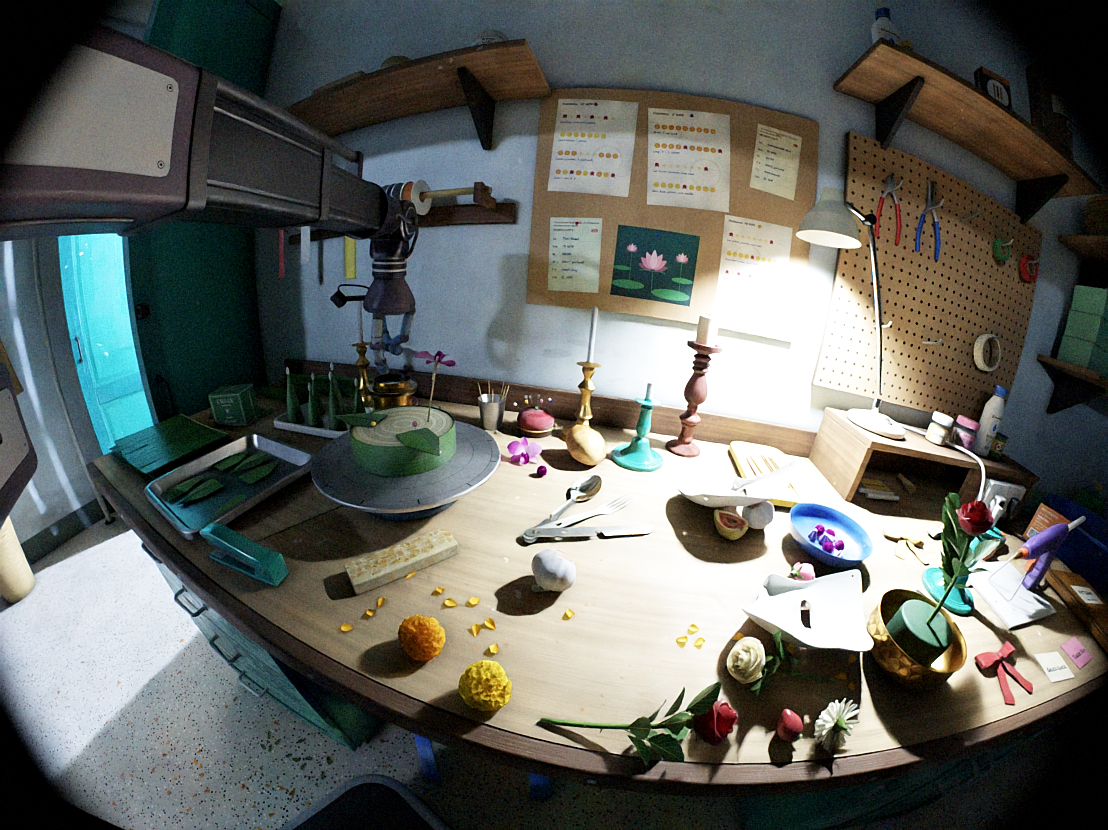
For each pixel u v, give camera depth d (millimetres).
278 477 490
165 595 909
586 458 600
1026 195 287
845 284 560
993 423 437
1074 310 293
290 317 926
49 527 751
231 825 348
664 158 572
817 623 294
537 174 639
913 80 263
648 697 246
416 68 436
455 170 675
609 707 238
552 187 644
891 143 418
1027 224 321
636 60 499
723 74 471
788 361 673
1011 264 382
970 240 414
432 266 775
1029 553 226
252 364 978
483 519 466
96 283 799
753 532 466
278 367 1014
